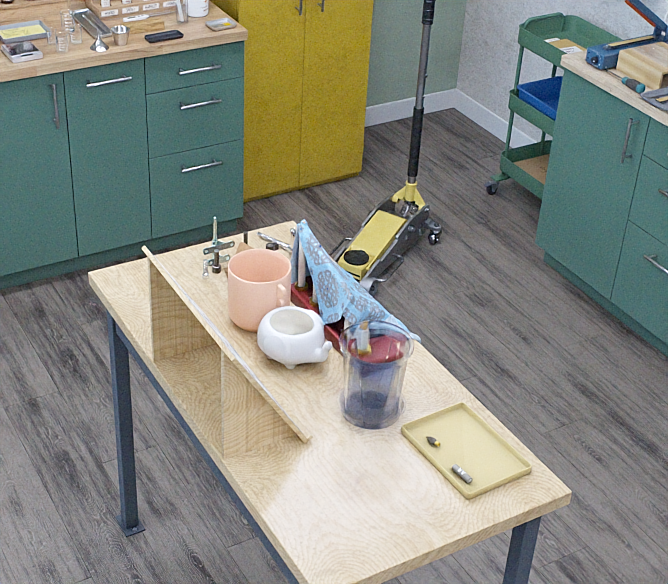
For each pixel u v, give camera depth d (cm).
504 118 557.9
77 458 364.7
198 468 363.3
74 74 402.8
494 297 449.5
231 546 336.9
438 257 471.7
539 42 465.2
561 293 453.8
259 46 462.9
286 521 227.3
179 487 356.0
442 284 455.4
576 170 431.2
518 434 383.3
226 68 432.5
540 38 464.0
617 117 405.1
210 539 338.8
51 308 430.8
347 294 267.1
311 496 233.4
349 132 508.5
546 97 499.7
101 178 429.4
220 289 292.9
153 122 428.5
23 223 422.5
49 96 402.3
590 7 487.4
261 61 467.0
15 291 438.9
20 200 417.1
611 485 365.0
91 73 405.9
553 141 438.7
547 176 447.0
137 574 326.6
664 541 345.9
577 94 420.4
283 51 469.8
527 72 534.2
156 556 332.6
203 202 458.4
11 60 393.4
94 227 438.7
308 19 467.7
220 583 325.2
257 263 282.5
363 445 246.7
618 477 368.2
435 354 417.6
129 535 338.3
